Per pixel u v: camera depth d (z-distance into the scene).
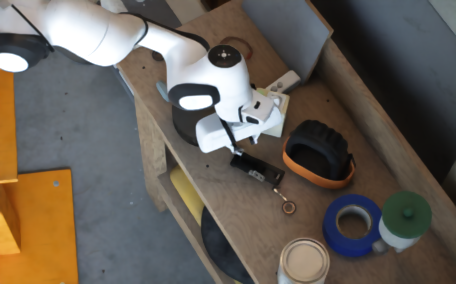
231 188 2.556
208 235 3.066
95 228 3.440
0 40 2.079
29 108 3.618
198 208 3.135
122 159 3.544
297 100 2.659
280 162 2.587
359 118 2.586
